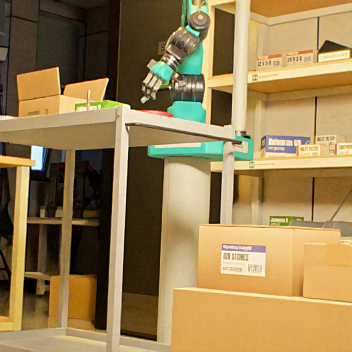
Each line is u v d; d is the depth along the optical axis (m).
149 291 4.550
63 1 8.803
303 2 3.957
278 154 3.761
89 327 4.982
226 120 4.215
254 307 1.886
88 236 8.782
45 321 5.207
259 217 4.201
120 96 4.859
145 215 4.620
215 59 4.304
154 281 4.526
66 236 2.914
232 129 2.446
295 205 4.091
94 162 8.803
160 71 2.741
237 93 3.021
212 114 4.292
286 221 3.823
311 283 1.856
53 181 6.987
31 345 2.601
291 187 4.116
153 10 4.696
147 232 4.597
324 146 3.582
